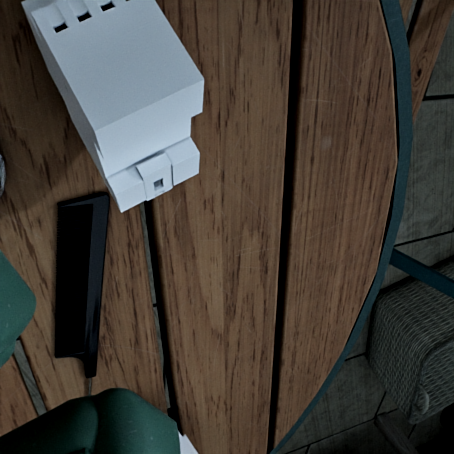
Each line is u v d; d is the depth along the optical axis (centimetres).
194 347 40.6
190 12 26.2
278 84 30.8
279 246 38.4
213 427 47.8
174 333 38.8
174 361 40.5
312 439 227.7
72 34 18.5
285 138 33.3
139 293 35.3
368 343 199.6
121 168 23.5
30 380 140.9
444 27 70.7
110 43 18.5
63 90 21.9
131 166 23.7
